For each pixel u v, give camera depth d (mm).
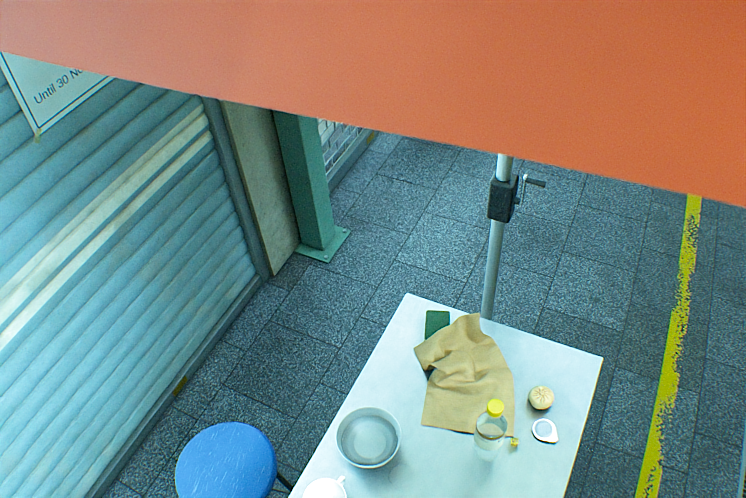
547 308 2724
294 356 2648
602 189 3273
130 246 2053
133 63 399
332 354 2642
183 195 2247
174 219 2241
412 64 296
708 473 2082
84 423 2056
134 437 2339
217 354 2684
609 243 2979
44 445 1888
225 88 374
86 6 379
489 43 267
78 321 1912
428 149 3642
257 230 2760
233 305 2807
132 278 2129
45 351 1811
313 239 3045
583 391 1353
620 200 3199
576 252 2954
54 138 1620
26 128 1521
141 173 2007
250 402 2496
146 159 2010
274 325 2780
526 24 251
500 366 1416
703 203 3133
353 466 1273
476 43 270
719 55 218
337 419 1358
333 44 310
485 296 1962
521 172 3425
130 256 2086
